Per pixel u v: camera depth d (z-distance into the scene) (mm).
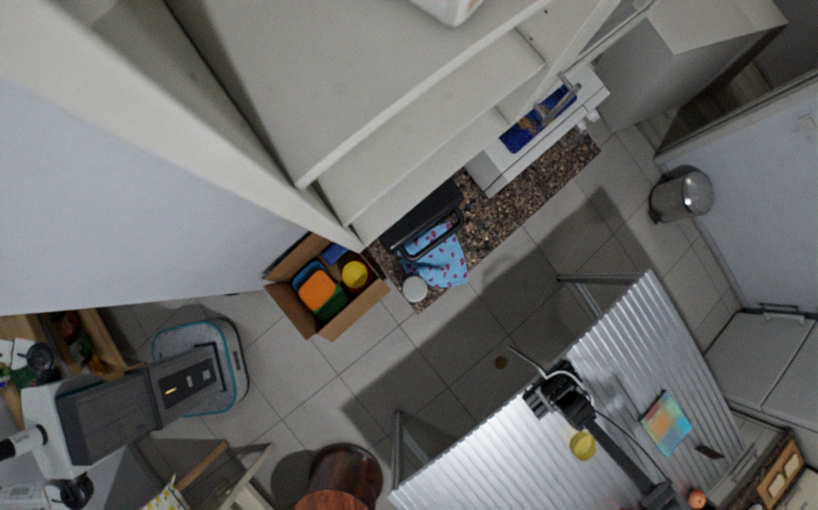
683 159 2005
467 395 2153
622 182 2243
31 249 451
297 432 2136
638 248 2214
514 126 1052
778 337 1657
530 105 678
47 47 55
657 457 1251
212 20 268
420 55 264
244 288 1634
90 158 432
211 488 2103
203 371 1729
